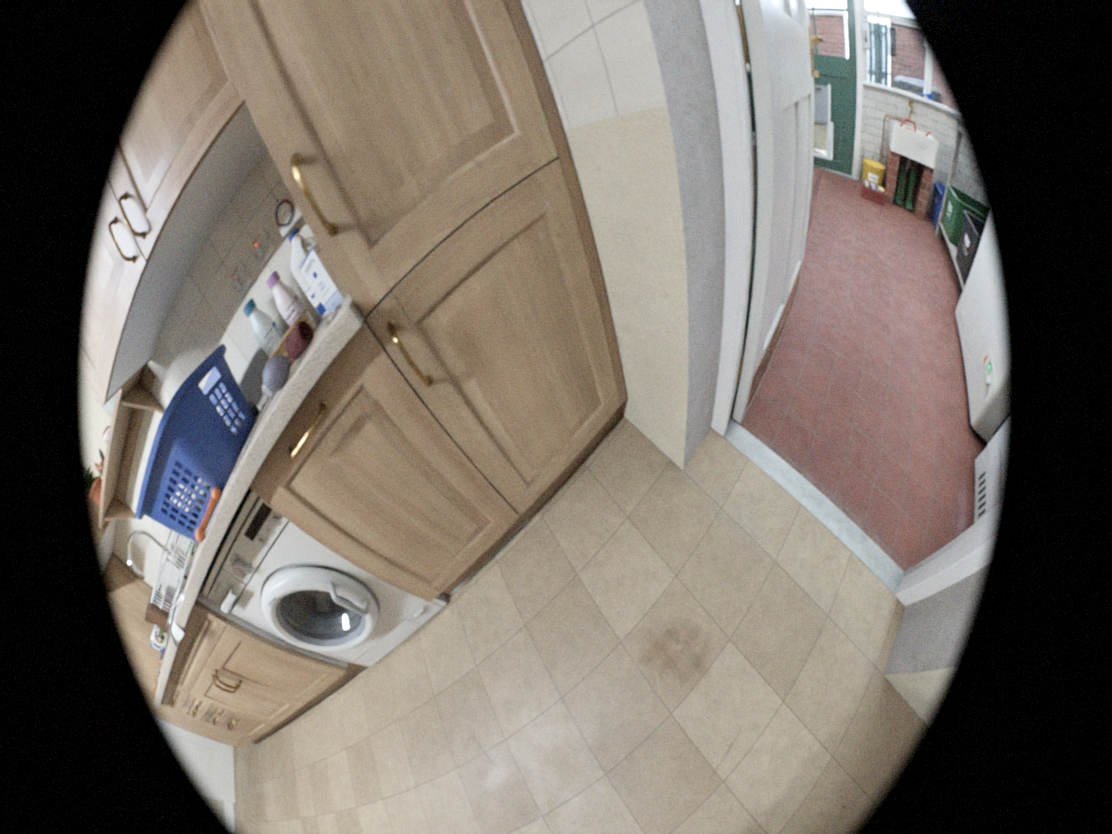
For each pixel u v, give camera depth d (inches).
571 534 36.97
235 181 14.79
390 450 21.55
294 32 5.95
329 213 12.64
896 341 21.79
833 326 31.95
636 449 40.19
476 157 17.05
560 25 12.34
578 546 35.51
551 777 18.45
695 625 23.35
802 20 11.29
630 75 11.72
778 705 13.33
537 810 16.04
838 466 22.21
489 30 12.78
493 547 38.94
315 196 11.62
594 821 13.80
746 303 23.30
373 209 14.42
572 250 24.57
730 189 16.67
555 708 23.76
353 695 30.04
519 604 33.63
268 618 16.80
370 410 19.42
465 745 22.96
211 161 9.04
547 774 18.79
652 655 23.61
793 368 33.29
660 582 28.16
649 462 38.02
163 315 11.38
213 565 12.42
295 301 24.89
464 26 11.96
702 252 18.26
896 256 27.11
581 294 27.16
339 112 10.38
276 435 13.66
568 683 25.21
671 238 17.32
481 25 12.34
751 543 24.98
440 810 16.93
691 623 23.70
